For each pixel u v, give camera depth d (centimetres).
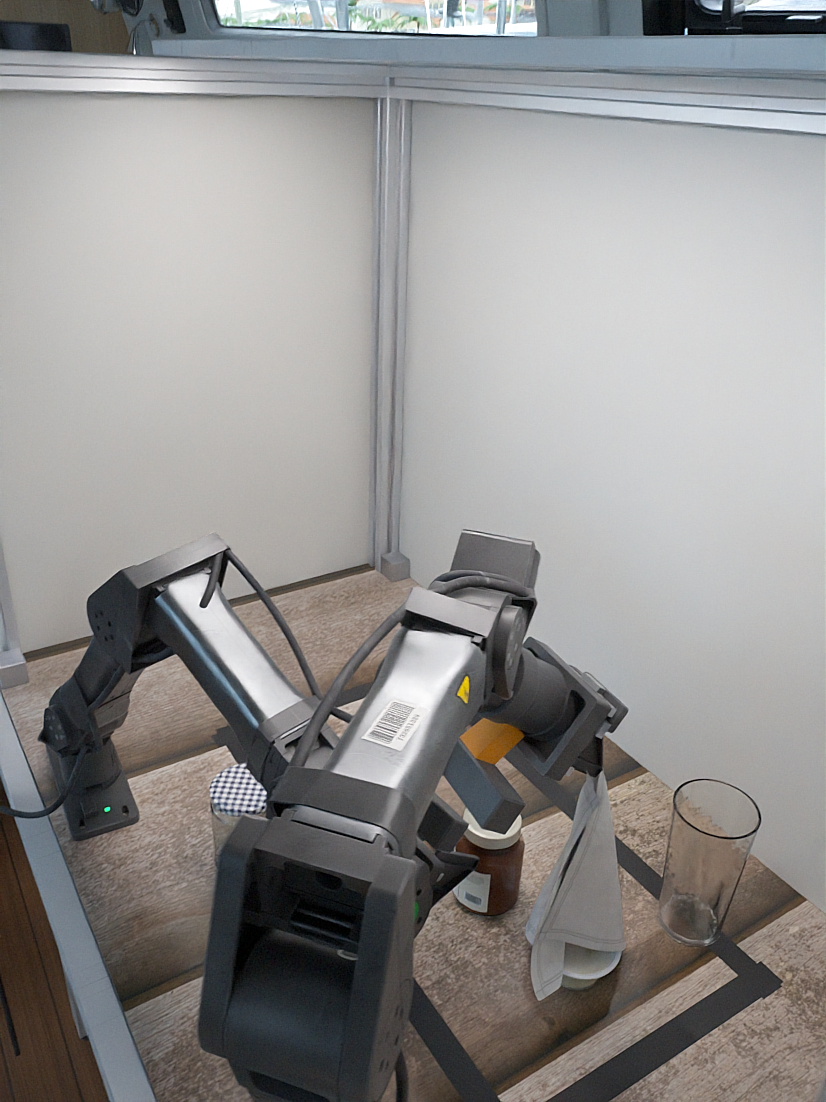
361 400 148.6
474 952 92.0
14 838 209.8
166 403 131.3
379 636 54.6
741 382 91.7
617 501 110.8
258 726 72.3
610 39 51.8
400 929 40.9
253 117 121.5
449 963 90.7
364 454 153.2
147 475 134.2
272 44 85.6
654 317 99.4
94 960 90.0
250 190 125.2
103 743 109.1
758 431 91.3
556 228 109.3
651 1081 80.8
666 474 103.0
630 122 96.3
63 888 97.7
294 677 132.2
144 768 114.2
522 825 107.7
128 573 76.9
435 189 128.1
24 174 110.1
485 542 68.3
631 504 108.9
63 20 293.2
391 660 54.7
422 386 142.3
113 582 78.9
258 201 126.4
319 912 44.7
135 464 132.6
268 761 72.9
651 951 92.8
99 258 118.5
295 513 150.7
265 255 130.1
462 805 110.3
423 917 73.2
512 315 119.9
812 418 85.8
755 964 91.8
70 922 93.9
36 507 127.5
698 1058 82.8
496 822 67.4
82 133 111.6
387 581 157.8
